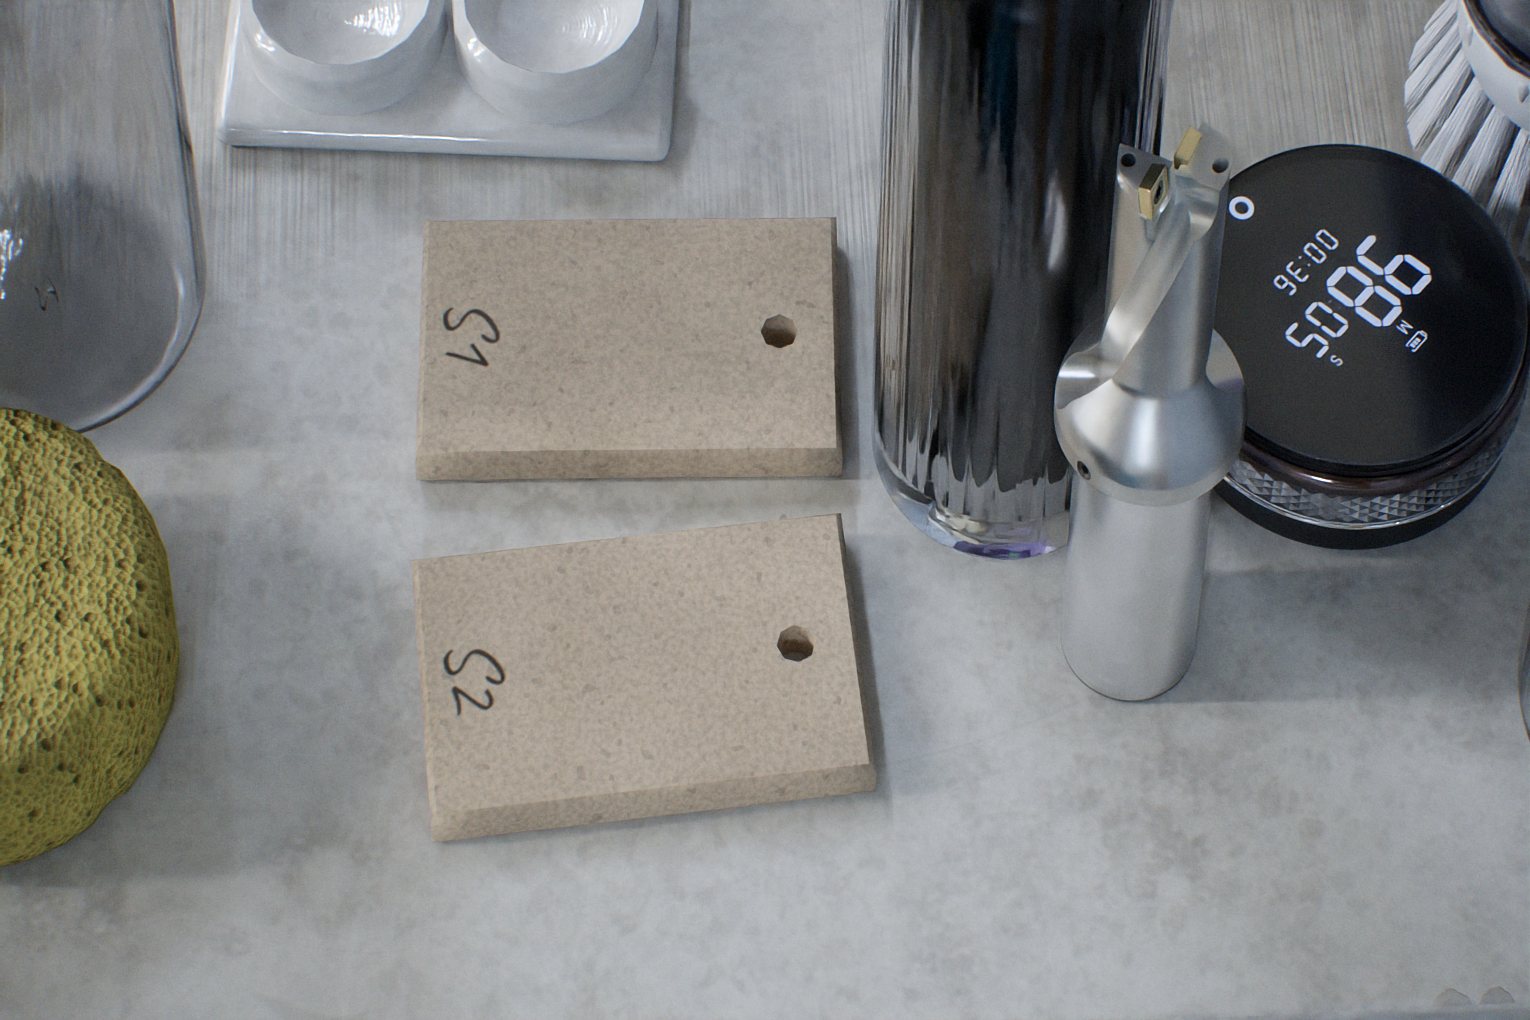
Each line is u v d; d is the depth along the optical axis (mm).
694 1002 794
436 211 886
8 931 799
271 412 859
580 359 858
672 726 816
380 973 796
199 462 853
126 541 809
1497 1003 798
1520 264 884
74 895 803
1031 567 844
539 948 799
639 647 824
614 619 827
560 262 871
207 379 863
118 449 854
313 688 827
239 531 845
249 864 807
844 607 830
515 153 891
